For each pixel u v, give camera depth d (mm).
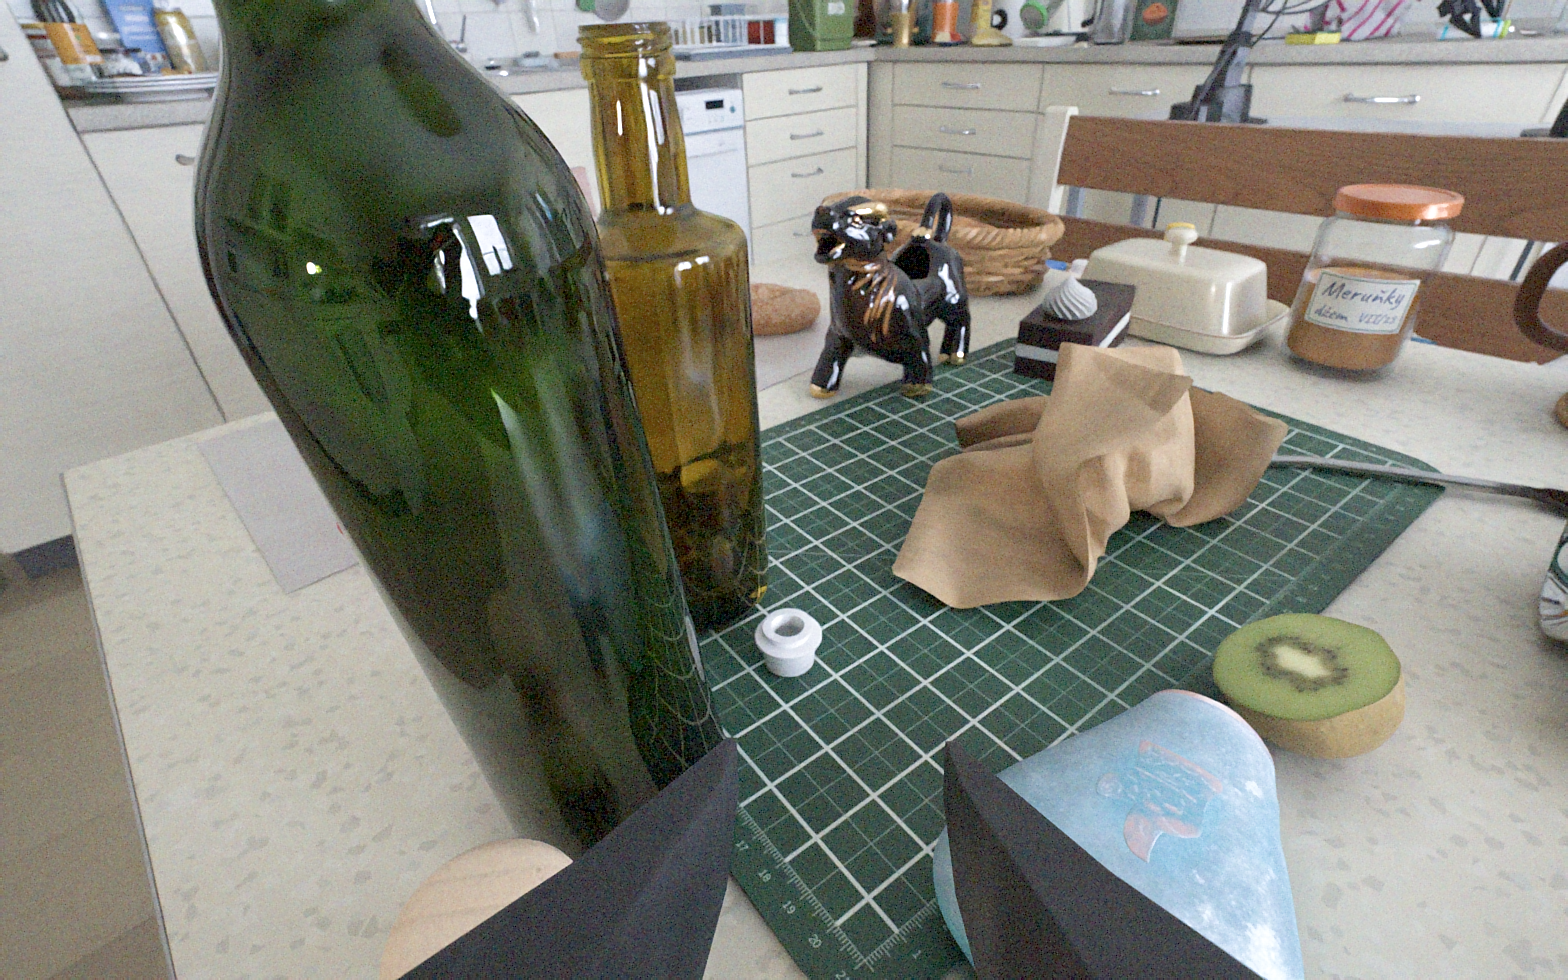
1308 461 419
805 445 466
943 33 2504
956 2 2561
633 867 82
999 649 312
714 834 101
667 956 85
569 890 78
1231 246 1067
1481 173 865
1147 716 228
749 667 308
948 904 198
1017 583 329
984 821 92
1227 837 191
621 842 87
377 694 307
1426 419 475
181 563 390
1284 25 2274
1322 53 1789
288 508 430
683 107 2246
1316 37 1800
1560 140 816
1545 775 257
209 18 1873
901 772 263
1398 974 206
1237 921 175
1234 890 180
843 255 445
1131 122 1114
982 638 318
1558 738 269
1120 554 363
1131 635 316
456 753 281
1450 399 497
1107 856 187
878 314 478
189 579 378
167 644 337
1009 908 85
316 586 369
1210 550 363
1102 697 288
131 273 1522
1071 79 2243
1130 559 359
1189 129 1062
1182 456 353
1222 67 1716
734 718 286
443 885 155
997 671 302
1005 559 357
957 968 211
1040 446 363
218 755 284
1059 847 85
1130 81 2129
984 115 2488
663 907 83
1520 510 388
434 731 290
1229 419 371
